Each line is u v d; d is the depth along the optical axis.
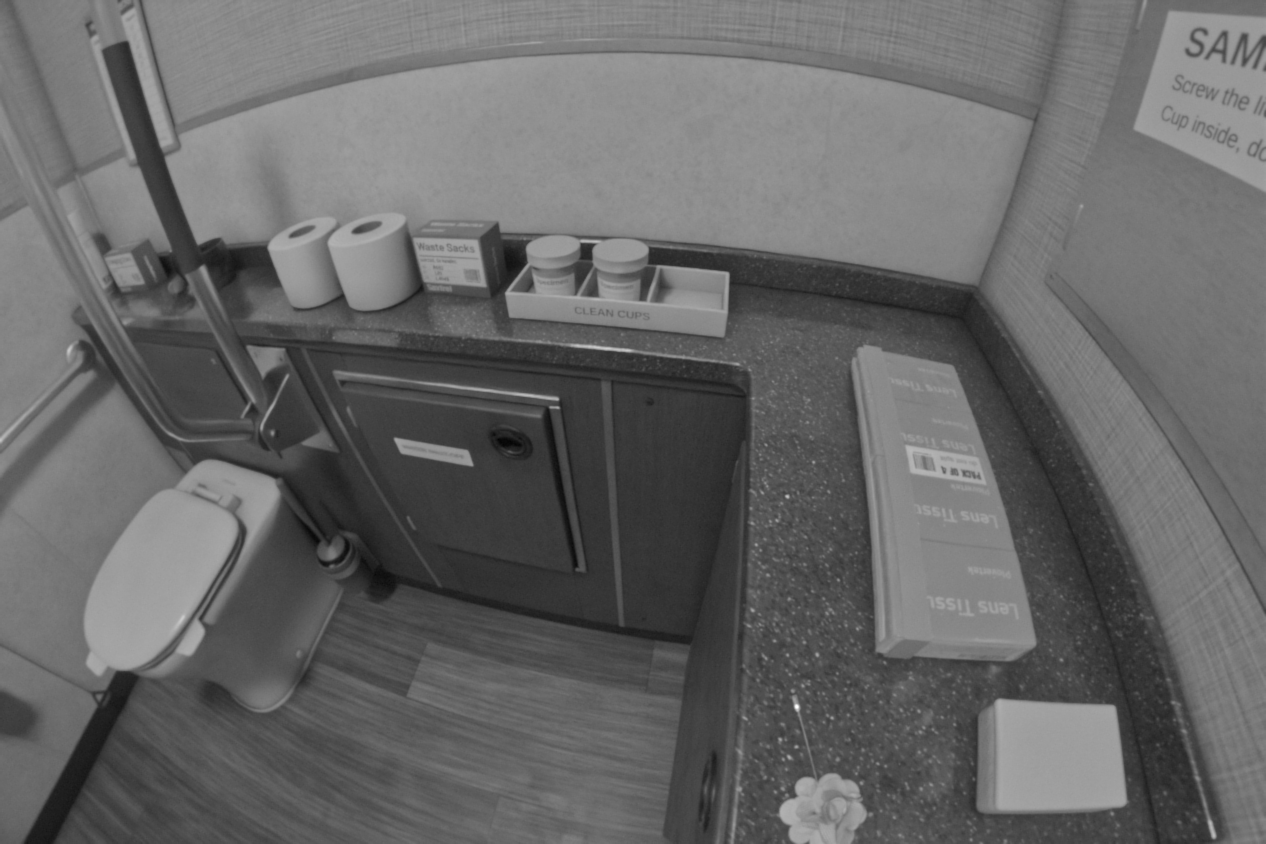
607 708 0.971
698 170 0.533
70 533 0.679
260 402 0.607
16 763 0.416
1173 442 0.230
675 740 0.918
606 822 0.783
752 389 0.461
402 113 0.523
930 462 0.348
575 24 0.436
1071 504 0.330
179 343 0.659
